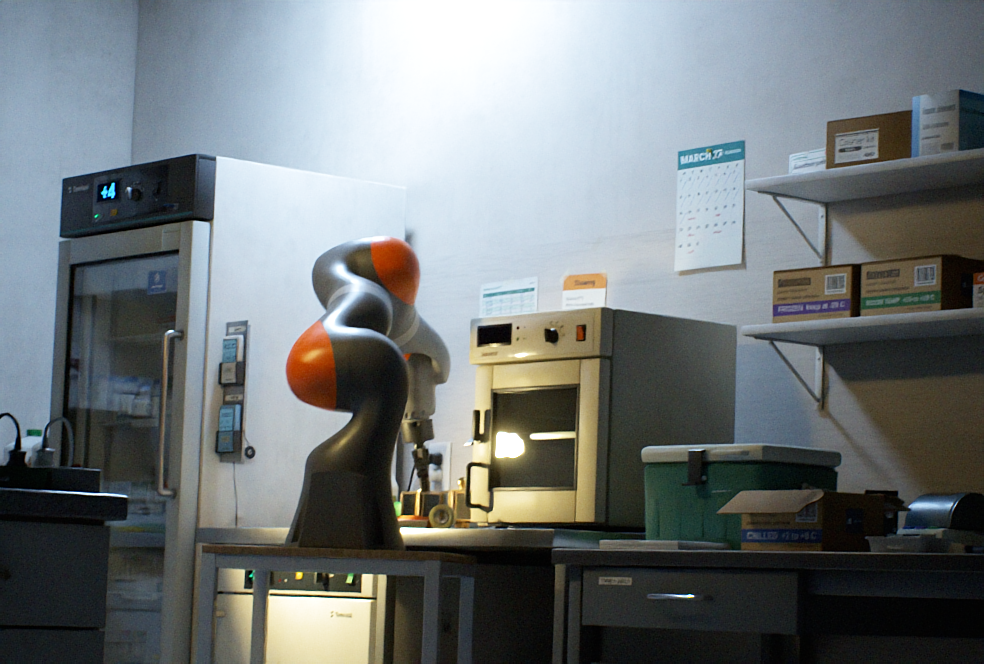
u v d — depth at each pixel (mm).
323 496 4959
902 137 5163
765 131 5702
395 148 6706
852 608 4641
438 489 6432
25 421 7386
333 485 4958
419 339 5658
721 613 4686
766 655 5488
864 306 5163
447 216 6517
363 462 5020
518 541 5168
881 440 5362
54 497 3915
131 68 7694
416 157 6636
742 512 4689
